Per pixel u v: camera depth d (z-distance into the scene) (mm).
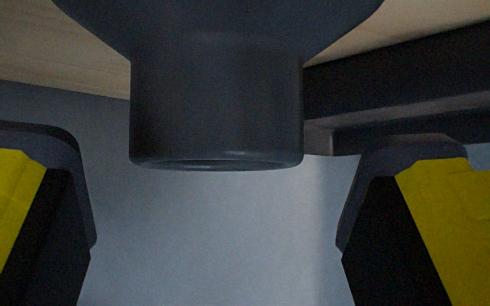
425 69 273
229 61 95
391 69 288
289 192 582
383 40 285
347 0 100
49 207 57
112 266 428
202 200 497
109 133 434
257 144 95
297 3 94
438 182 62
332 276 625
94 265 417
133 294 439
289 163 104
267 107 97
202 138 93
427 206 60
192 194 489
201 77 94
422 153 65
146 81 99
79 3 101
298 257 585
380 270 63
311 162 612
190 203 487
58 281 60
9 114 380
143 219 451
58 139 62
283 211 574
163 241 464
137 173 450
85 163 418
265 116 96
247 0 90
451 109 456
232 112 94
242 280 525
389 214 61
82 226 68
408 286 56
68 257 63
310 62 328
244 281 527
